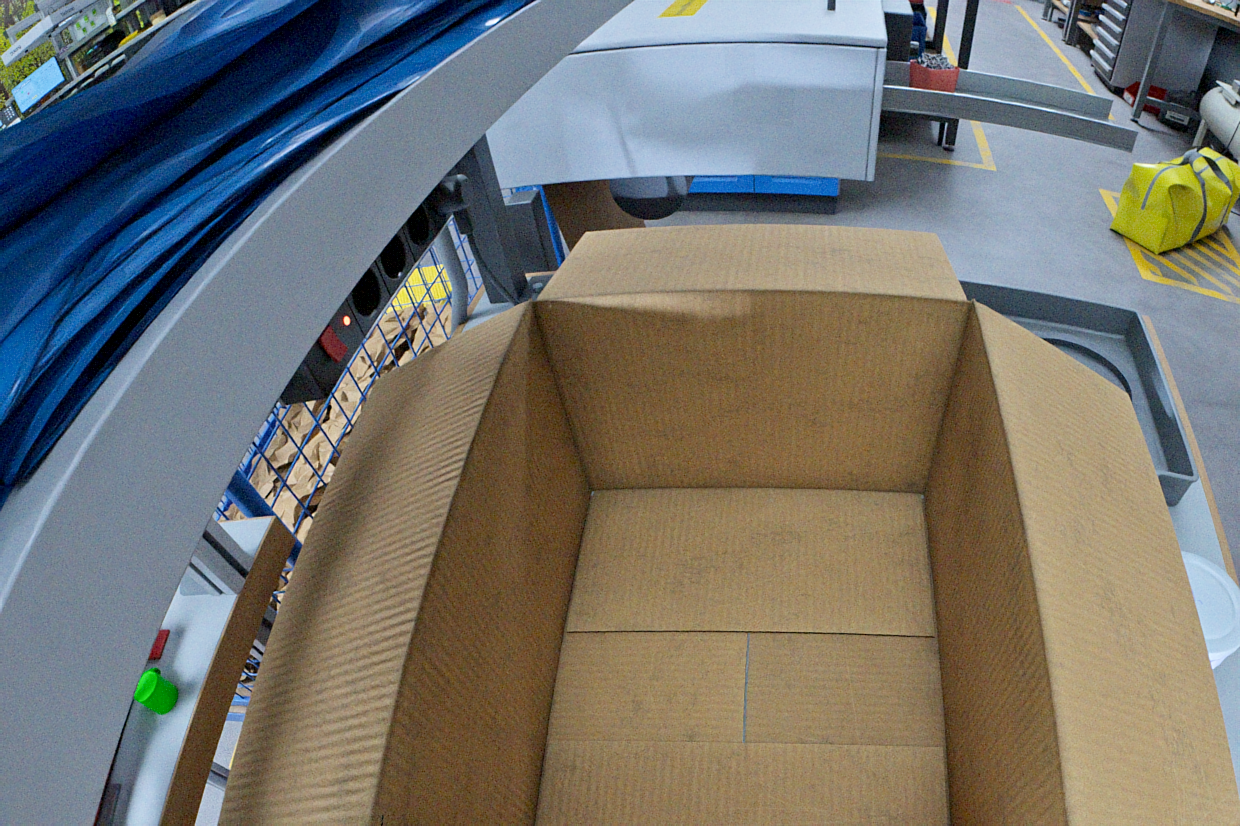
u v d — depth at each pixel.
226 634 0.504
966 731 0.463
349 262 0.106
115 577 0.072
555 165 0.719
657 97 0.634
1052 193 2.320
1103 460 0.407
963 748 0.470
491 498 0.391
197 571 0.479
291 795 0.311
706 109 0.652
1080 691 0.317
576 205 0.886
